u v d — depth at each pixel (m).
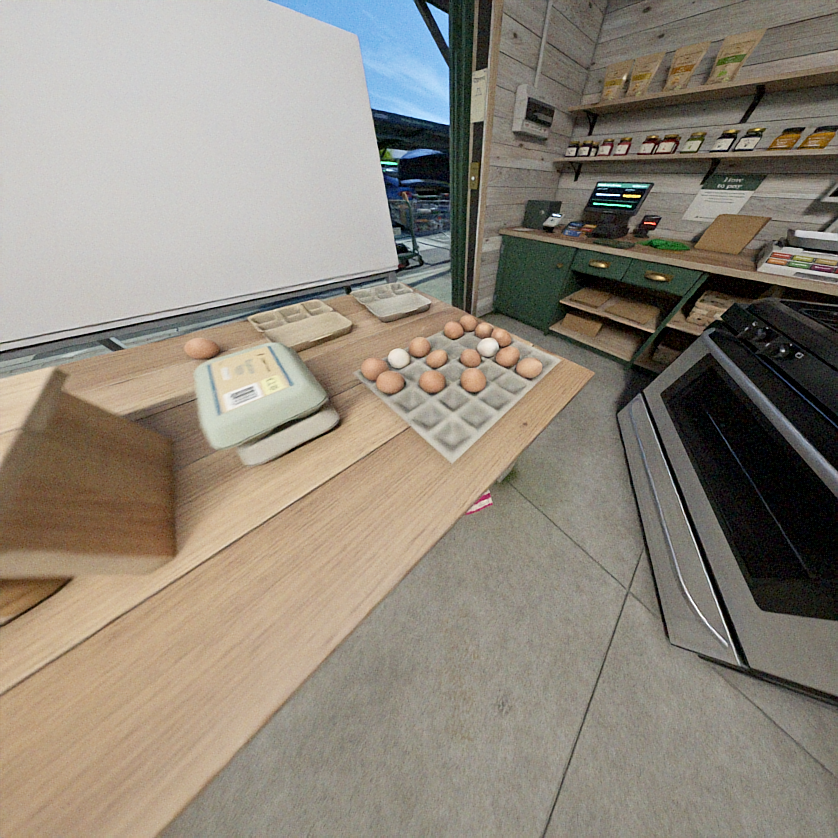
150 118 0.427
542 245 1.432
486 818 0.428
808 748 0.492
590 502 0.863
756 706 0.533
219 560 0.229
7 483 0.151
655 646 0.596
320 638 0.192
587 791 0.450
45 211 0.410
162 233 0.507
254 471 0.299
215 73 0.445
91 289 0.486
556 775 0.462
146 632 0.192
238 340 0.533
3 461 0.156
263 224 0.607
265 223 0.609
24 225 0.405
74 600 0.205
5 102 0.346
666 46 1.133
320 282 0.784
